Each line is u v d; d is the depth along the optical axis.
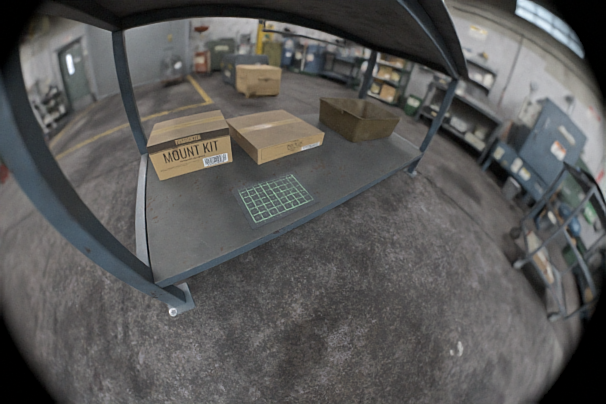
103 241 0.172
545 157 0.790
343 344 0.421
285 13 0.578
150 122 1.382
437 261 0.672
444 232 0.818
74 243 0.121
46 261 0.254
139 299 0.396
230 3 0.412
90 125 1.367
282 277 0.578
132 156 0.948
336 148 0.850
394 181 1.109
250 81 1.881
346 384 0.319
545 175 0.835
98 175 0.757
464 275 0.607
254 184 0.581
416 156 0.979
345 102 1.136
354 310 0.510
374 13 0.369
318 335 0.442
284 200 0.547
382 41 0.775
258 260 0.613
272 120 0.837
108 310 0.314
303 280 0.580
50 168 0.075
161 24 2.537
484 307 0.457
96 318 0.267
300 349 0.404
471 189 1.282
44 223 0.359
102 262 0.173
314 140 0.795
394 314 0.496
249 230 0.454
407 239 0.760
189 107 1.714
